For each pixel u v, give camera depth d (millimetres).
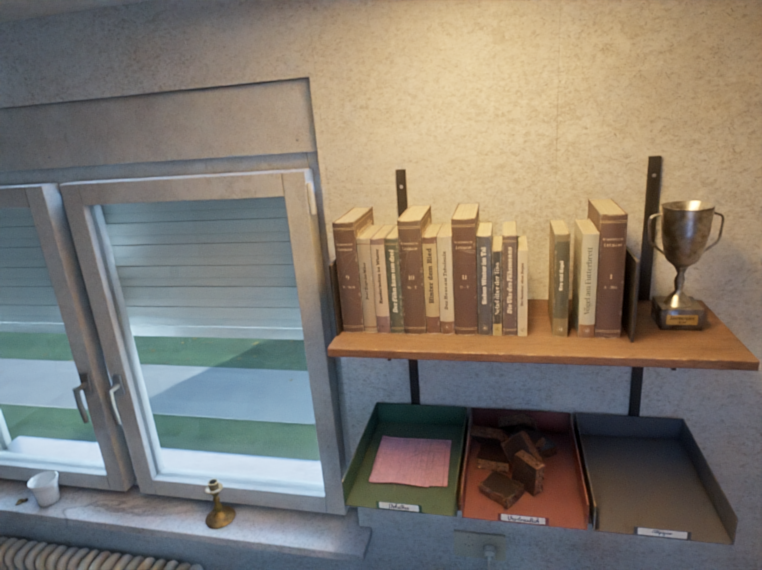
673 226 981
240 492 1687
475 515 1095
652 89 1067
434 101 1168
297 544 1555
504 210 1210
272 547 1568
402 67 1160
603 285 996
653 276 1183
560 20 1064
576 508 1091
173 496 1799
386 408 1432
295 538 1578
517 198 1195
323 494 1626
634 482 1150
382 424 1436
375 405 1420
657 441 1276
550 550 1481
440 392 1399
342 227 1075
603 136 1115
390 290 1096
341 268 1106
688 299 1036
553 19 1067
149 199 1419
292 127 1290
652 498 1101
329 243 1333
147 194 1415
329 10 1157
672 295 1045
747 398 1222
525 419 1275
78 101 1397
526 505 1110
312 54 1195
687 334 1015
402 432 1394
